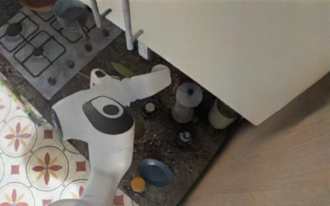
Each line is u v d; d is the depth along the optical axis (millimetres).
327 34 226
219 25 329
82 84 1077
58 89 1054
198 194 792
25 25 1177
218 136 1027
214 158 1092
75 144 972
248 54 334
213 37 357
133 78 570
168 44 457
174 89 1098
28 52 1118
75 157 1826
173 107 1027
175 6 359
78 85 1074
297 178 259
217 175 734
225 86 436
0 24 1184
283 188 275
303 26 240
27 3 1150
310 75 282
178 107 920
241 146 712
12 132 1858
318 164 236
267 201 290
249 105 429
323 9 209
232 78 403
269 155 414
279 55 295
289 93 333
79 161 1817
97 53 1139
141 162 948
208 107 1075
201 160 983
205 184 812
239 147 730
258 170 413
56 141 1862
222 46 359
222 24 324
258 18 275
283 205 245
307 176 241
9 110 1928
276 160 365
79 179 1765
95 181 457
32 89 1051
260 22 277
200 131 1030
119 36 1191
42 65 1095
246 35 309
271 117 604
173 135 1016
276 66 313
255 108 423
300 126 365
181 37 412
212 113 971
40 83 1059
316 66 266
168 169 944
